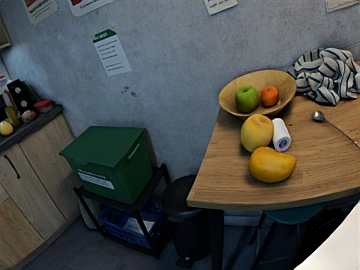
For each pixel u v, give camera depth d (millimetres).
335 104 250
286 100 386
